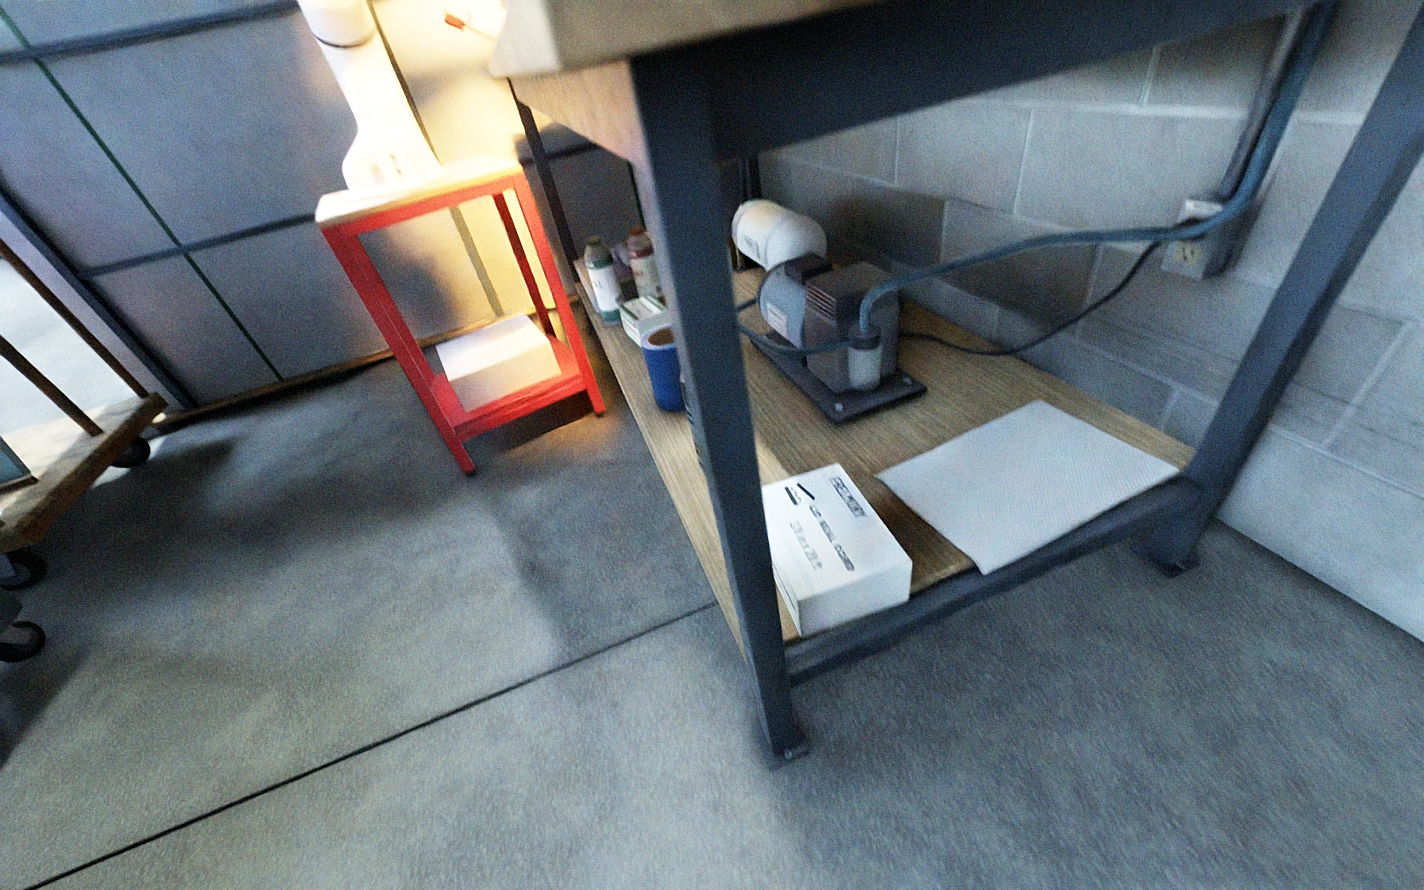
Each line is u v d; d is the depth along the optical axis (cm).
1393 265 63.4
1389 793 61.1
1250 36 68.4
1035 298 112.6
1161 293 88.7
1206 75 73.9
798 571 65.8
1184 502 77.2
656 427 109.8
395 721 90.0
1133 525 75.6
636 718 83.2
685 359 37.5
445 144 184.0
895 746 73.8
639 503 122.1
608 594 103.2
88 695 106.2
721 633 92.3
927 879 62.3
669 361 105.9
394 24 163.9
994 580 71.0
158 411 176.7
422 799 79.3
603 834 71.6
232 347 195.0
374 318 113.6
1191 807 63.2
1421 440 66.0
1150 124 82.1
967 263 80.4
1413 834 58.1
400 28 164.8
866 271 96.2
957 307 135.7
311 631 109.1
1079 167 94.6
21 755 97.9
